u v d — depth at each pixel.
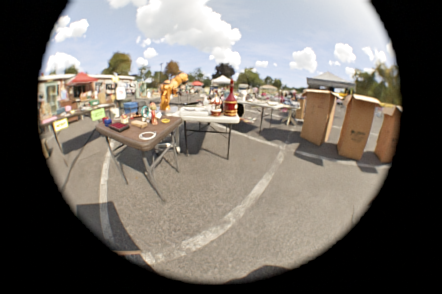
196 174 1.079
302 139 1.859
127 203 0.396
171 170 1.077
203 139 2.047
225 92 2.092
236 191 0.836
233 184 0.940
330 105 1.324
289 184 0.798
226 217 0.525
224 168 1.223
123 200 0.401
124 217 0.231
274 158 1.370
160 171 1.012
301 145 1.618
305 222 0.249
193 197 0.732
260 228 0.366
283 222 0.357
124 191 0.511
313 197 0.479
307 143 1.645
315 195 0.489
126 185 0.600
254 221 0.452
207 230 0.385
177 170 1.062
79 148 0.559
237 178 1.034
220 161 1.375
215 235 0.340
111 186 0.464
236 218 0.508
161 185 0.798
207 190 0.845
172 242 0.206
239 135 2.292
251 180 0.984
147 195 0.604
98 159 0.695
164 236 0.240
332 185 0.468
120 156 1.011
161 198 0.594
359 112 0.641
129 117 0.819
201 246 0.223
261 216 0.491
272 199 0.659
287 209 0.483
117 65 20.347
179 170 1.069
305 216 0.313
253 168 1.200
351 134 0.759
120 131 0.494
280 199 0.631
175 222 0.411
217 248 0.213
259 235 0.298
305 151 1.387
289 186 0.769
